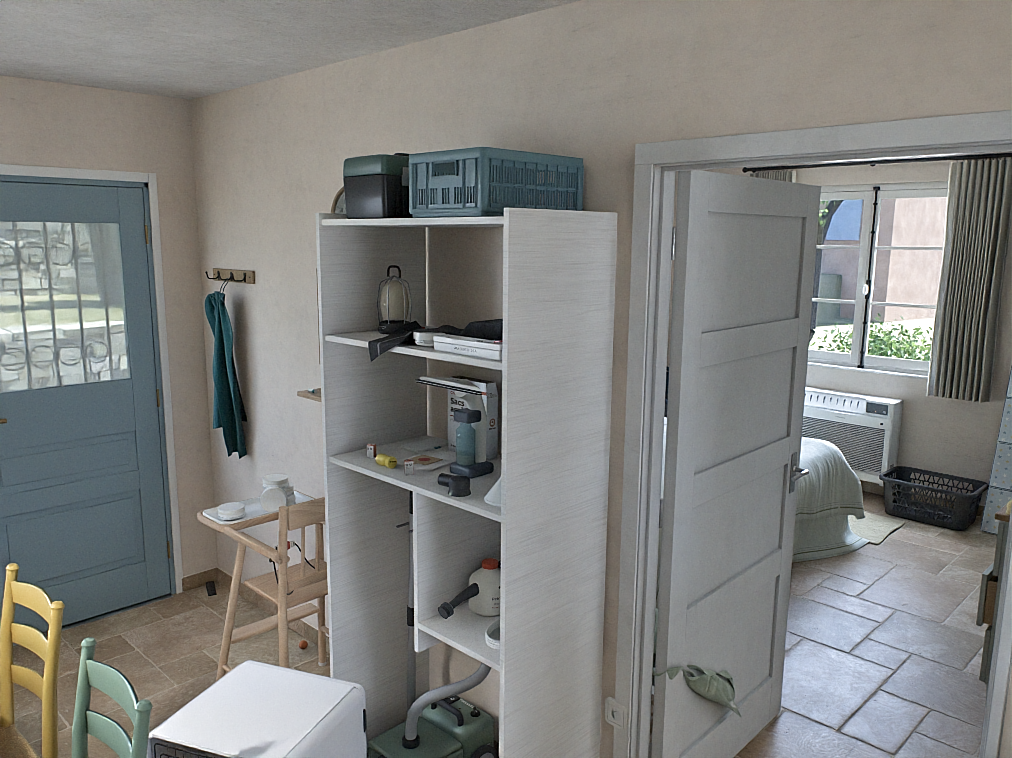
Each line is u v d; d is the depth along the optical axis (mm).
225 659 3116
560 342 2117
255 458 3909
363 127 2992
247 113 3567
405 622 2971
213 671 3466
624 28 2146
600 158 2252
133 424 3942
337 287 2569
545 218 2012
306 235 3353
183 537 4203
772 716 3134
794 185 2665
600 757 2533
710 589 2621
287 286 3508
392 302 2565
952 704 3264
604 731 2507
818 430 6095
